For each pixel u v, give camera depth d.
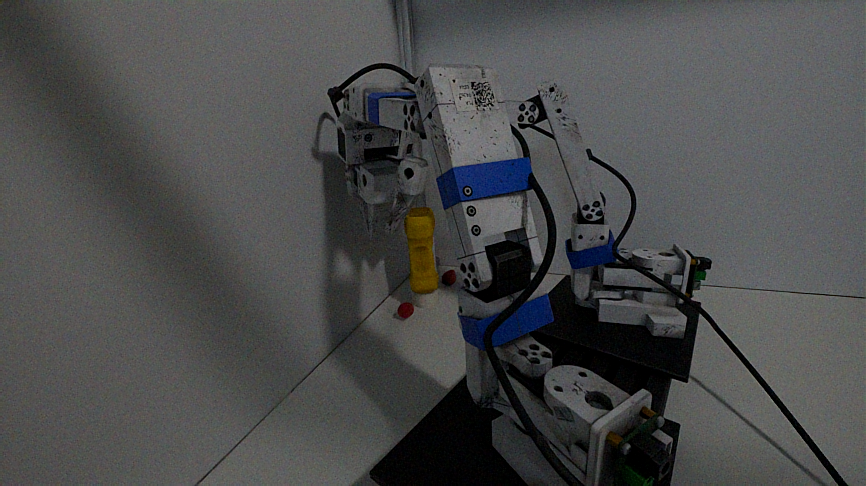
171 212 0.256
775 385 0.348
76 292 0.208
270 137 0.337
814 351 0.392
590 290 0.385
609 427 0.165
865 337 0.410
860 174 0.453
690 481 0.263
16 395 0.187
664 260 0.356
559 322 0.393
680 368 0.312
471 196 0.212
